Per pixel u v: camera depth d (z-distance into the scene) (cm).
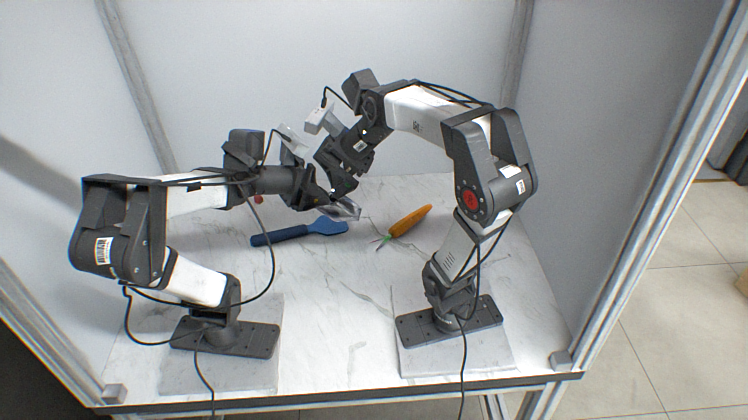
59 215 74.4
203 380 77.5
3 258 61.7
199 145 115.1
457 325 84.2
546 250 96.7
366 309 93.0
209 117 110.1
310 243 107.2
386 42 101.0
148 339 88.8
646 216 56.9
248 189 79.2
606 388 154.8
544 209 96.4
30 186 68.0
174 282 64.9
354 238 108.1
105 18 90.5
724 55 42.9
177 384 80.1
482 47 103.2
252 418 150.4
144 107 104.6
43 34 72.7
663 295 182.9
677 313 176.3
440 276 77.0
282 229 108.2
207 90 105.5
